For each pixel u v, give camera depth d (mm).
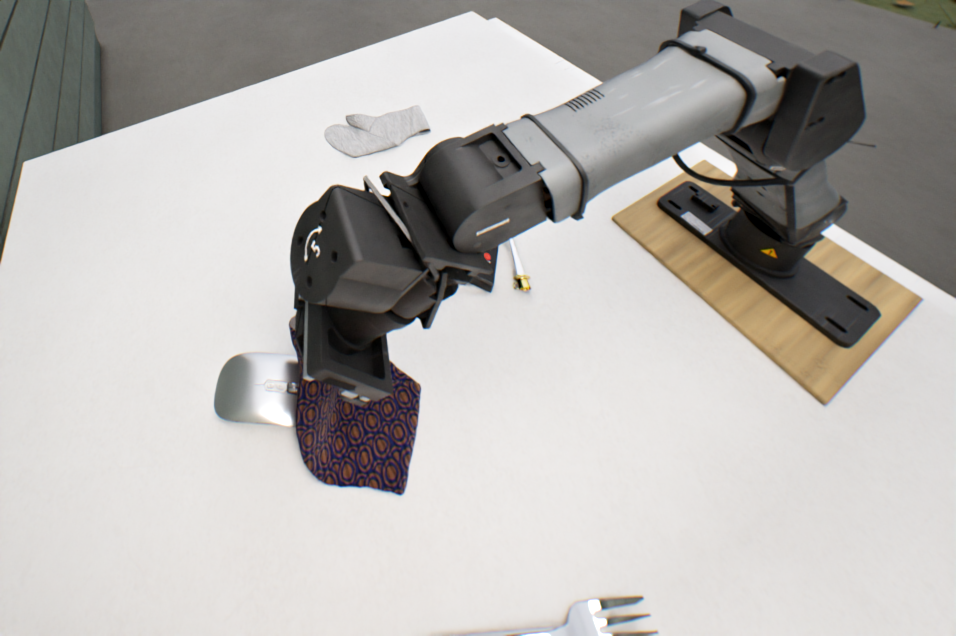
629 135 270
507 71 856
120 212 642
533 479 378
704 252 524
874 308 453
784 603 315
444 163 297
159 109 1933
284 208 628
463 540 351
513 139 292
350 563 345
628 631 310
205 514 374
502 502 367
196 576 345
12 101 965
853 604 313
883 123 1573
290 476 390
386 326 307
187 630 324
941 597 312
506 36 961
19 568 356
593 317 480
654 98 280
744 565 331
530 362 449
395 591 332
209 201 647
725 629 308
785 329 451
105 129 1848
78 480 398
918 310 464
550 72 844
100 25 2642
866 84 1747
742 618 311
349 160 694
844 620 307
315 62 2152
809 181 369
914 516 345
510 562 340
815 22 2132
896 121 1577
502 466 386
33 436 428
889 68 1816
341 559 347
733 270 504
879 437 384
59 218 641
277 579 341
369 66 903
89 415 439
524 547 346
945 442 378
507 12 2425
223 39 2400
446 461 391
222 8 2716
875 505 351
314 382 396
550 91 798
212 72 2143
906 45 1934
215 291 534
